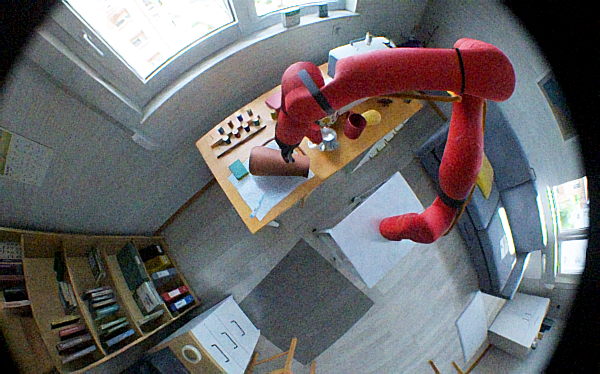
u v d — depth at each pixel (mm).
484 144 833
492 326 896
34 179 223
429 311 1193
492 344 765
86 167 497
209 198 1544
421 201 1337
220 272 1457
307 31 646
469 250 1121
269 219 715
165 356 614
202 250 1496
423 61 114
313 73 210
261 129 761
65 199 465
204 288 1455
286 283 1391
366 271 659
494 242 790
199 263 1485
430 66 113
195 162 1153
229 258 1462
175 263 1502
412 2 428
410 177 1373
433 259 1259
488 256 852
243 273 1436
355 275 816
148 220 1275
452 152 212
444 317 1148
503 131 555
